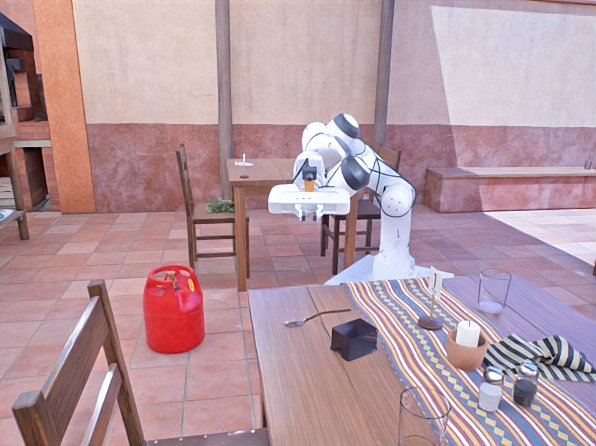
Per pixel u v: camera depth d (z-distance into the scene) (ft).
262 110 15.384
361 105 15.940
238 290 9.789
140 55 14.192
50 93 14.051
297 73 15.220
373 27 15.204
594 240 13.708
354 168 4.030
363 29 15.166
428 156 16.978
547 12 16.114
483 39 15.999
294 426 2.505
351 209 9.689
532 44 16.378
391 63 15.680
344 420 2.558
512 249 12.788
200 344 7.799
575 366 3.004
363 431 2.478
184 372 7.023
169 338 7.368
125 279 10.316
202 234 13.531
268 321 3.625
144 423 5.940
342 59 15.343
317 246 12.716
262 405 4.249
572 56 16.798
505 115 17.036
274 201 3.628
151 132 14.952
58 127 14.391
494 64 16.352
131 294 9.593
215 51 14.552
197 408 6.244
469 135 17.018
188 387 6.681
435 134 16.762
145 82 14.457
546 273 11.132
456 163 17.272
